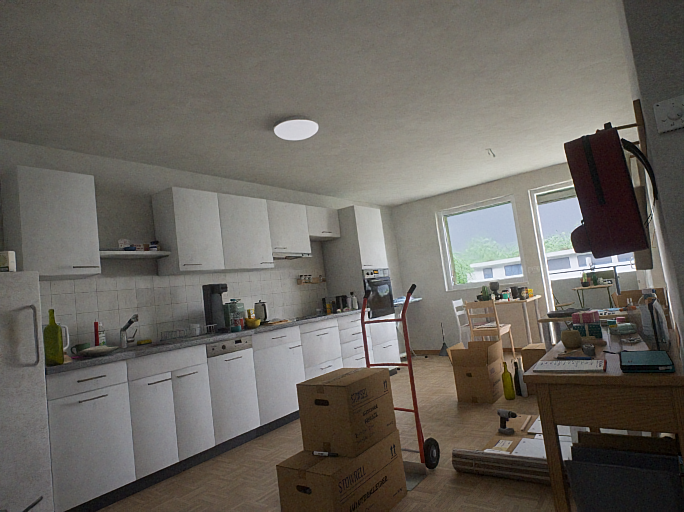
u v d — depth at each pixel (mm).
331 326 4458
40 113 2614
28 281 2354
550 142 4572
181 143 3346
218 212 3827
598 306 7247
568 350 1709
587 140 1348
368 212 5393
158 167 3785
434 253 6646
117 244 3393
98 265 2939
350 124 3395
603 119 4047
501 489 2191
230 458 3149
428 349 6715
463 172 5386
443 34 2321
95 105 2602
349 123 3373
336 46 2306
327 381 2152
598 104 3645
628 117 4082
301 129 3178
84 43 2021
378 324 5181
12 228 2696
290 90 2724
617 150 1297
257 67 2412
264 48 2241
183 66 2311
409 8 2067
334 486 1830
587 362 1431
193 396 3083
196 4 1858
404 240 6958
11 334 2256
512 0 2106
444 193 6525
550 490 2120
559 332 3537
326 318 4353
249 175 4387
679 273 1102
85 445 2488
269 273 4655
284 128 3154
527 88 3144
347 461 1944
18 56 2054
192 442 3022
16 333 2274
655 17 1129
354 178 5015
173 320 3670
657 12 1126
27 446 2238
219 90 2611
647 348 1561
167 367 2959
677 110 1074
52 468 2344
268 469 2848
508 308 5987
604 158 1318
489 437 2916
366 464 2030
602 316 2988
